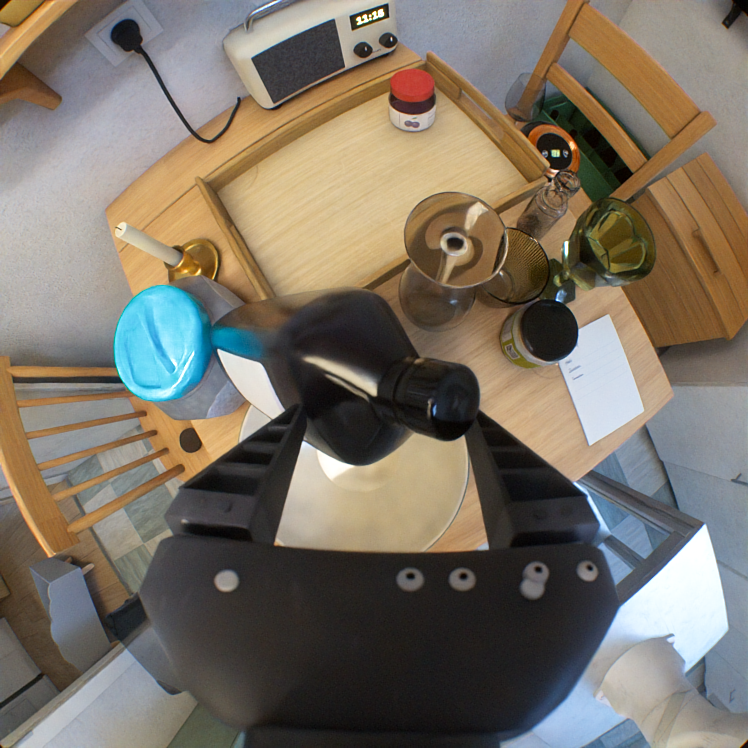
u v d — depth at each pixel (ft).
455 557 0.261
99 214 1.653
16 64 0.480
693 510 2.886
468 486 1.452
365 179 1.487
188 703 3.391
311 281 1.500
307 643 0.195
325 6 1.025
